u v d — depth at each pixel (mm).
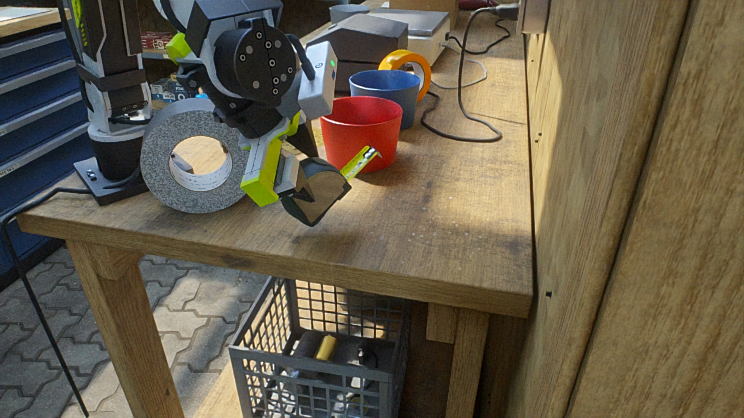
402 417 1165
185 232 639
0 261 1812
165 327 1714
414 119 984
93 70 651
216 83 431
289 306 1323
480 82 1199
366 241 623
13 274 1906
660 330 270
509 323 870
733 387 277
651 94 220
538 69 953
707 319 260
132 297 844
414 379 1261
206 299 1841
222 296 1858
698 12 193
